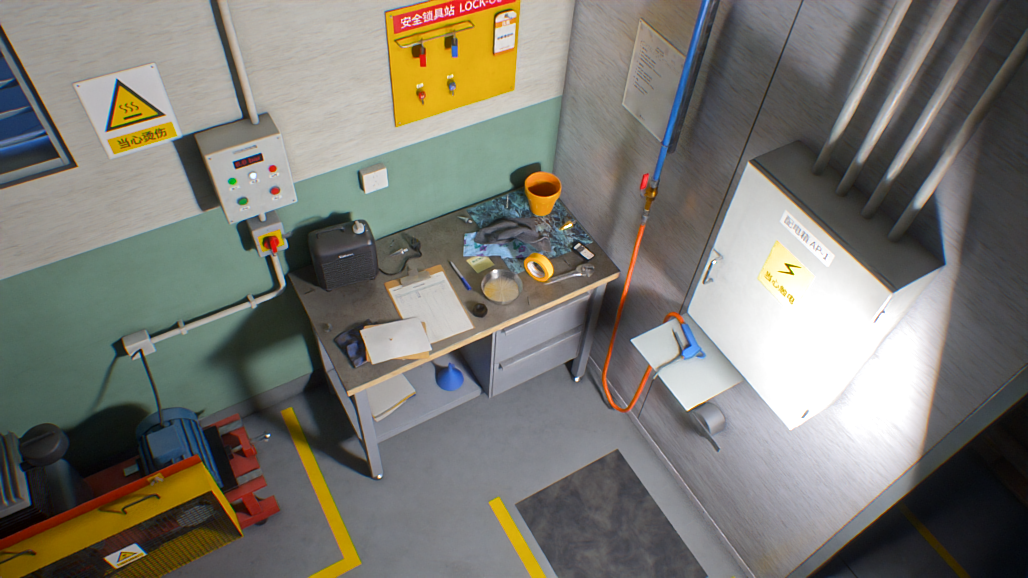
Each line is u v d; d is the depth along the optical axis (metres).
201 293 2.549
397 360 2.478
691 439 2.879
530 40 2.489
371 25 2.134
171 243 2.329
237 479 2.700
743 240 1.900
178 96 1.987
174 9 1.817
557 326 2.930
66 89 1.822
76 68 1.798
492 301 2.625
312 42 2.077
